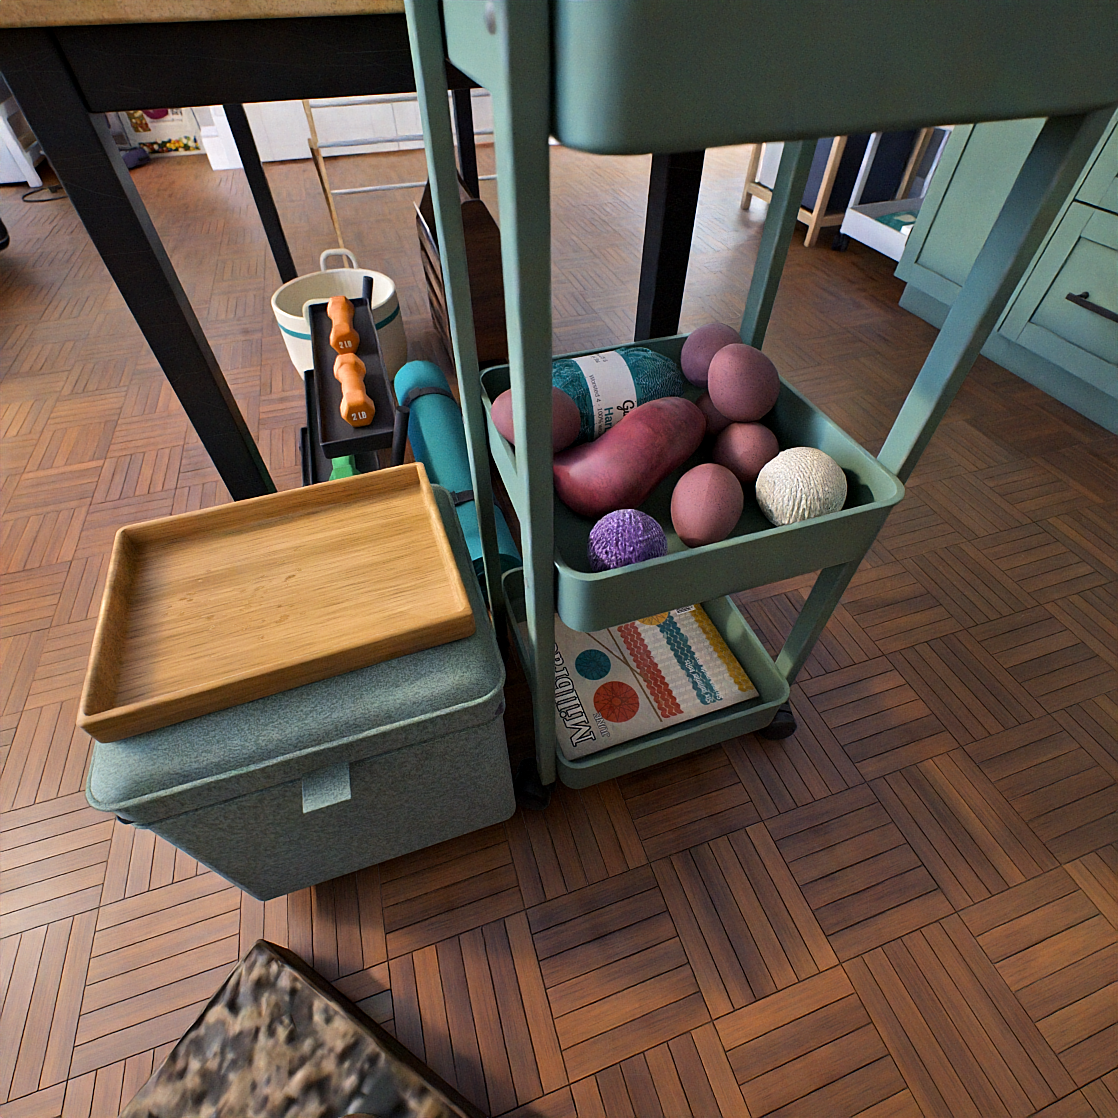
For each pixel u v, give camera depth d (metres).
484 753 0.532
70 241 2.085
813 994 0.598
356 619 0.468
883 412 1.316
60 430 1.288
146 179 2.609
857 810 0.722
